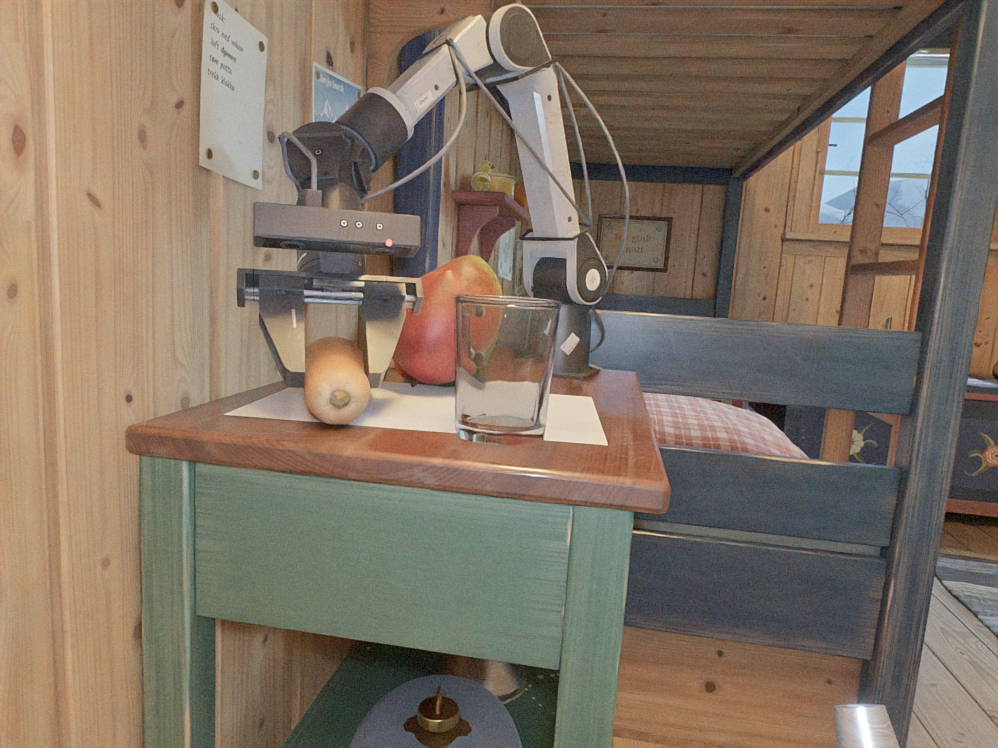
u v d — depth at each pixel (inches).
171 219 20.84
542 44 28.72
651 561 41.94
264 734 30.22
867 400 38.63
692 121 80.46
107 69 17.76
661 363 40.21
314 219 20.00
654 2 46.98
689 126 82.26
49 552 17.74
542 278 34.02
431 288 25.35
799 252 112.59
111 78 17.92
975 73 34.90
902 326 112.13
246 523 19.67
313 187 20.61
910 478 38.10
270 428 19.56
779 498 40.17
